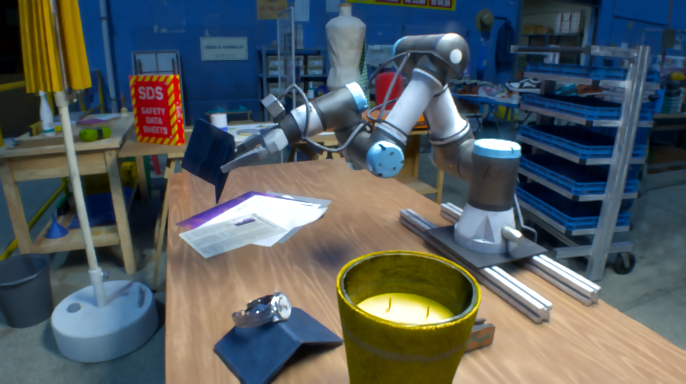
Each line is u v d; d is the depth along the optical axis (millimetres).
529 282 742
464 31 6494
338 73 2720
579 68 1833
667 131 5249
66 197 2395
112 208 2317
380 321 358
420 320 440
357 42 2633
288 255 846
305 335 549
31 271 1777
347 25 2566
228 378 515
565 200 2388
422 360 366
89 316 1534
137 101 1812
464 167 807
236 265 803
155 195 3316
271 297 626
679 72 3423
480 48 6695
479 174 766
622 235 2593
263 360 520
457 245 812
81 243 1983
